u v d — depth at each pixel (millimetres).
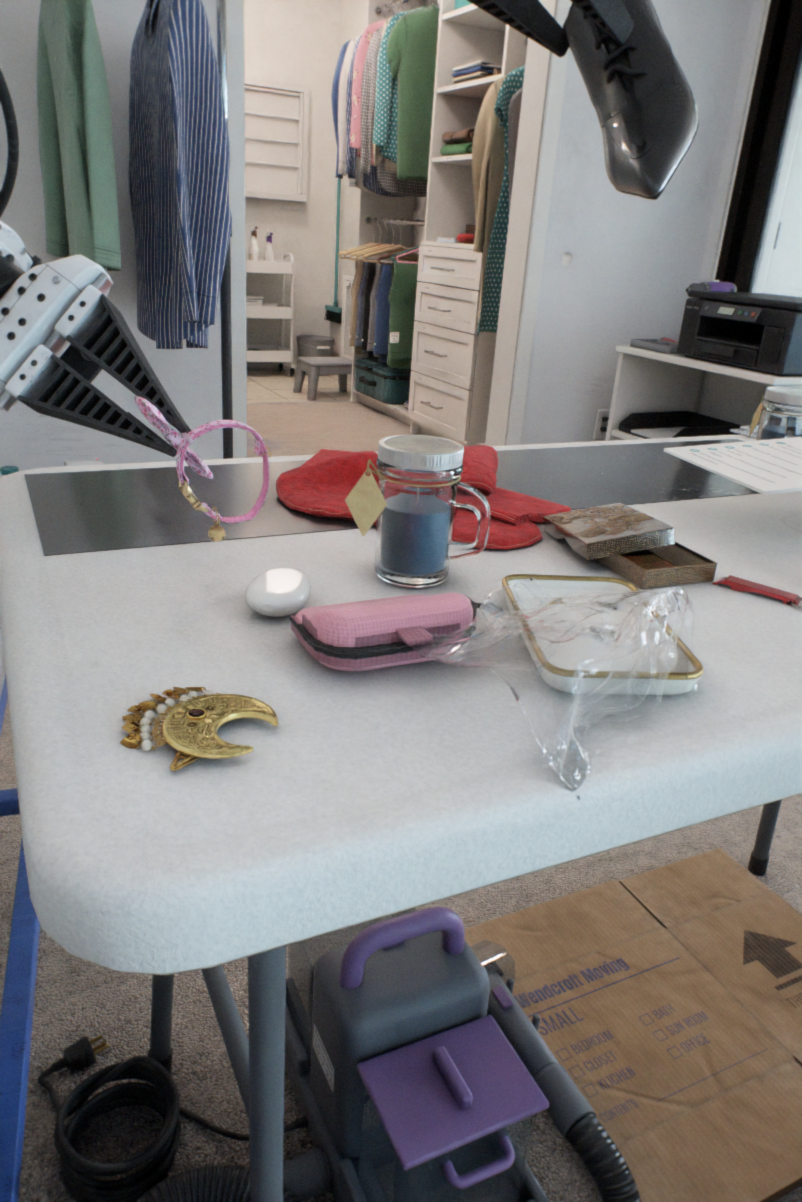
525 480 863
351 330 4920
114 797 353
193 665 462
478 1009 877
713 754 415
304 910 332
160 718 411
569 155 2733
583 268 2919
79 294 583
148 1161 945
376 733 411
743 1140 962
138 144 2037
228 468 832
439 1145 749
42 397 572
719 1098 1008
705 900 1316
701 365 2598
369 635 449
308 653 483
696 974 1179
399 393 4758
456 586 590
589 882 1405
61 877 314
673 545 661
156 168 1929
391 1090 794
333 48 5529
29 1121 977
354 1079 840
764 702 464
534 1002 1119
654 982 1162
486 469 745
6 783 1547
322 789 367
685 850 1496
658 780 399
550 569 633
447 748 403
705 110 2896
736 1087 1023
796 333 2359
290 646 490
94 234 1678
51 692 426
